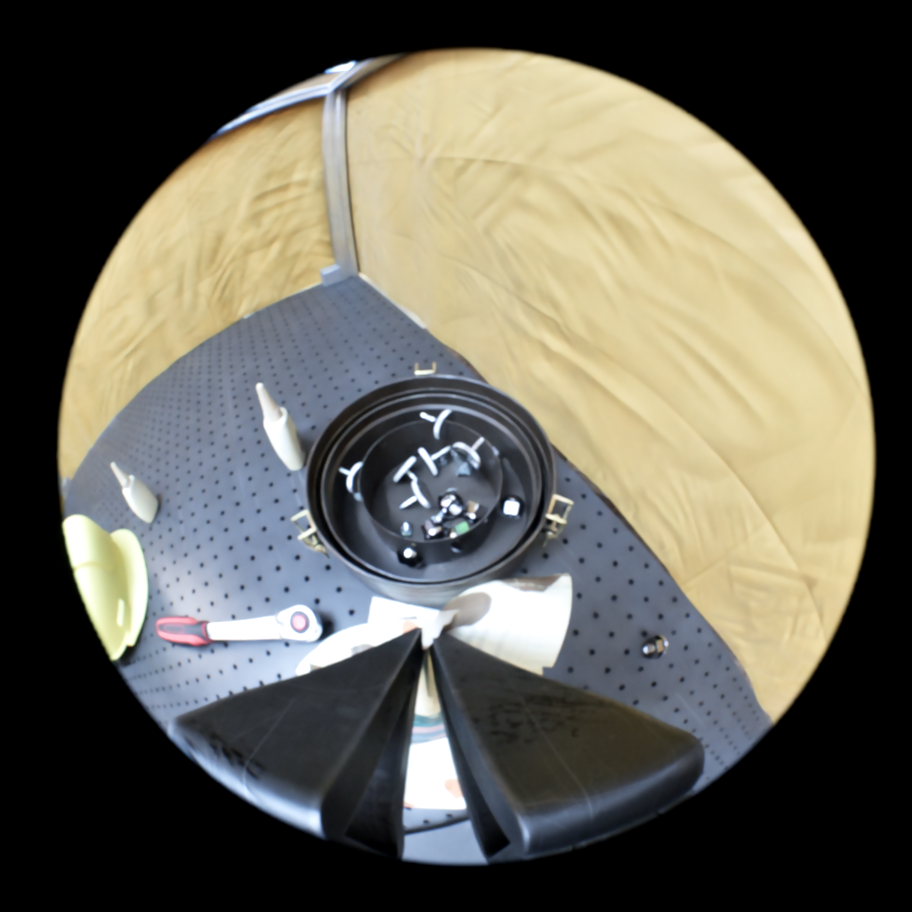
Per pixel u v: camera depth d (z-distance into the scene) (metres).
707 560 0.243
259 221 0.463
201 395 0.456
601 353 0.268
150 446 0.390
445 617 0.080
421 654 0.080
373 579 0.227
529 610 0.089
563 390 0.334
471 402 0.355
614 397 0.280
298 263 0.606
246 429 0.407
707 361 0.183
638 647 0.254
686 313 0.180
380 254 0.543
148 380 0.500
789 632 0.145
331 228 0.571
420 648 0.079
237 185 0.352
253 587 0.283
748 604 0.202
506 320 0.353
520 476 0.357
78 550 0.119
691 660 0.236
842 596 0.075
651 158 0.117
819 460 0.113
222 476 0.361
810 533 0.127
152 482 0.348
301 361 0.491
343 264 0.635
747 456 0.179
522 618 0.087
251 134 0.242
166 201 0.219
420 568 0.306
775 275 0.098
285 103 0.197
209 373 0.494
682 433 0.231
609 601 0.285
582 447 0.351
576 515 0.340
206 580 0.279
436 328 0.500
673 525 0.275
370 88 0.228
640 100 0.068
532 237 0.254
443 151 0.264
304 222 0.538
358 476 0.300
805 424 0.121
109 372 0.370
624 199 0.162
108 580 0.173
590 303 0.249
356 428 0.338
